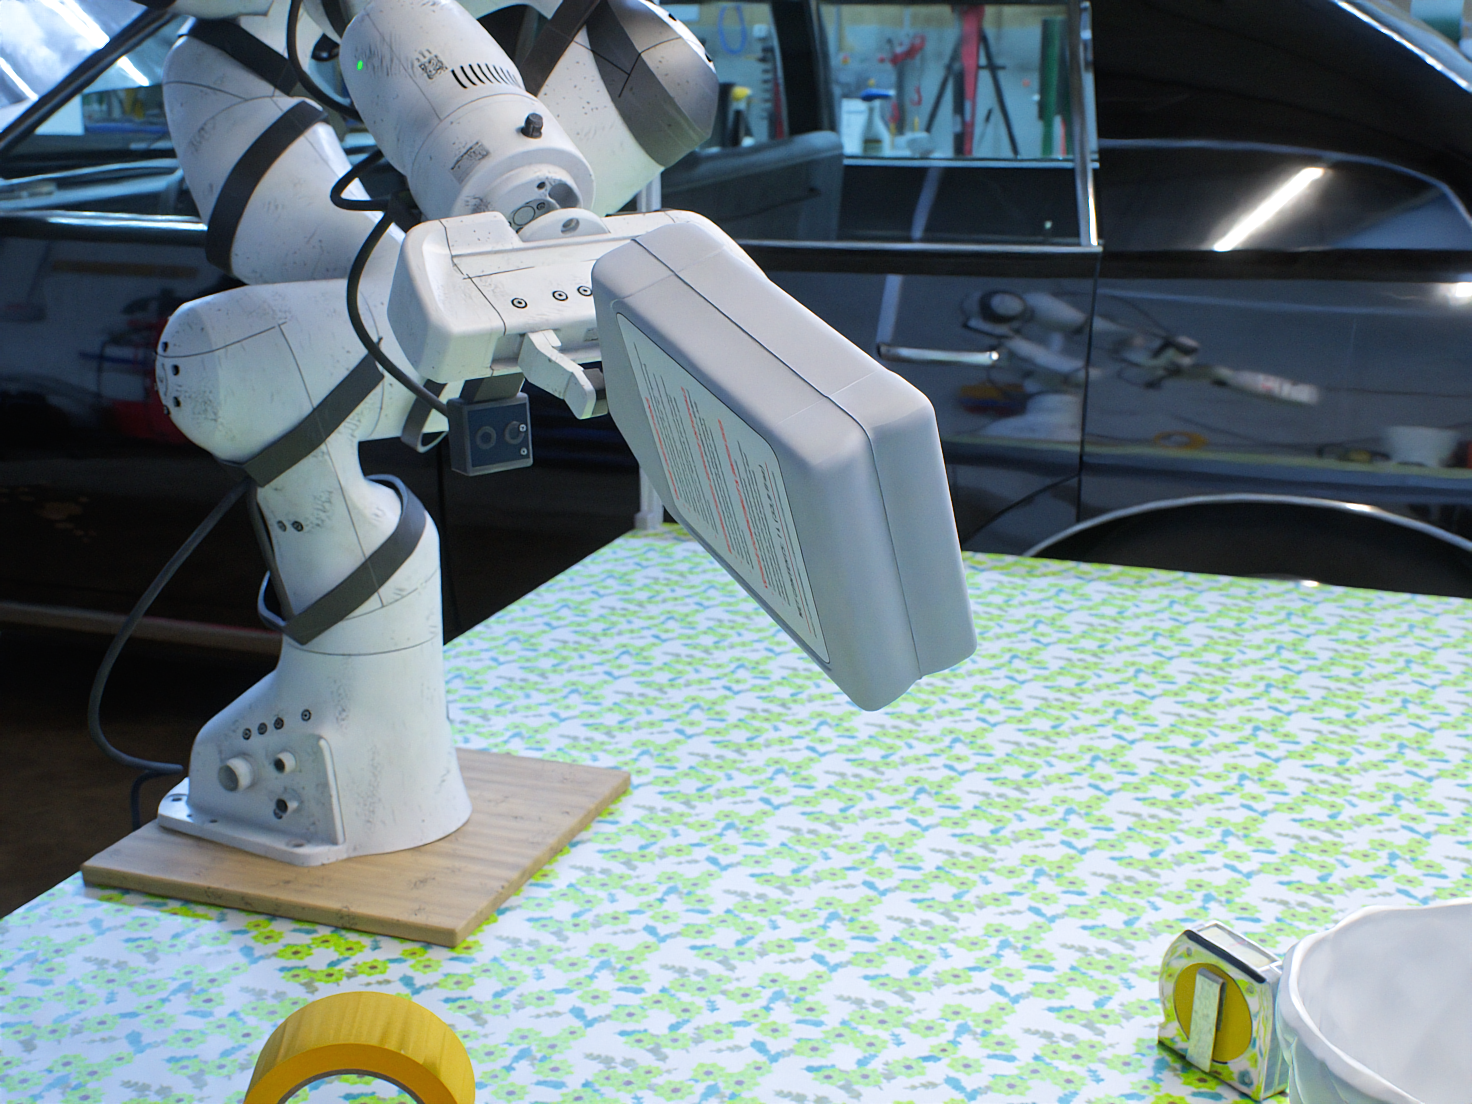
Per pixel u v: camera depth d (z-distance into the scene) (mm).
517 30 2920
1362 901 1302
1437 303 2411
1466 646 1831
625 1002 1165
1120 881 1330
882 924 1266
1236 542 2622
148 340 3023
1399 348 2426
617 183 1125
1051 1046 1117
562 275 974
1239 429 2496
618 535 2825
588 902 1296
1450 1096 813
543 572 2894
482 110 1014
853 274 2649
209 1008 1157
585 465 2811
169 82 1388
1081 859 1365
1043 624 1893
